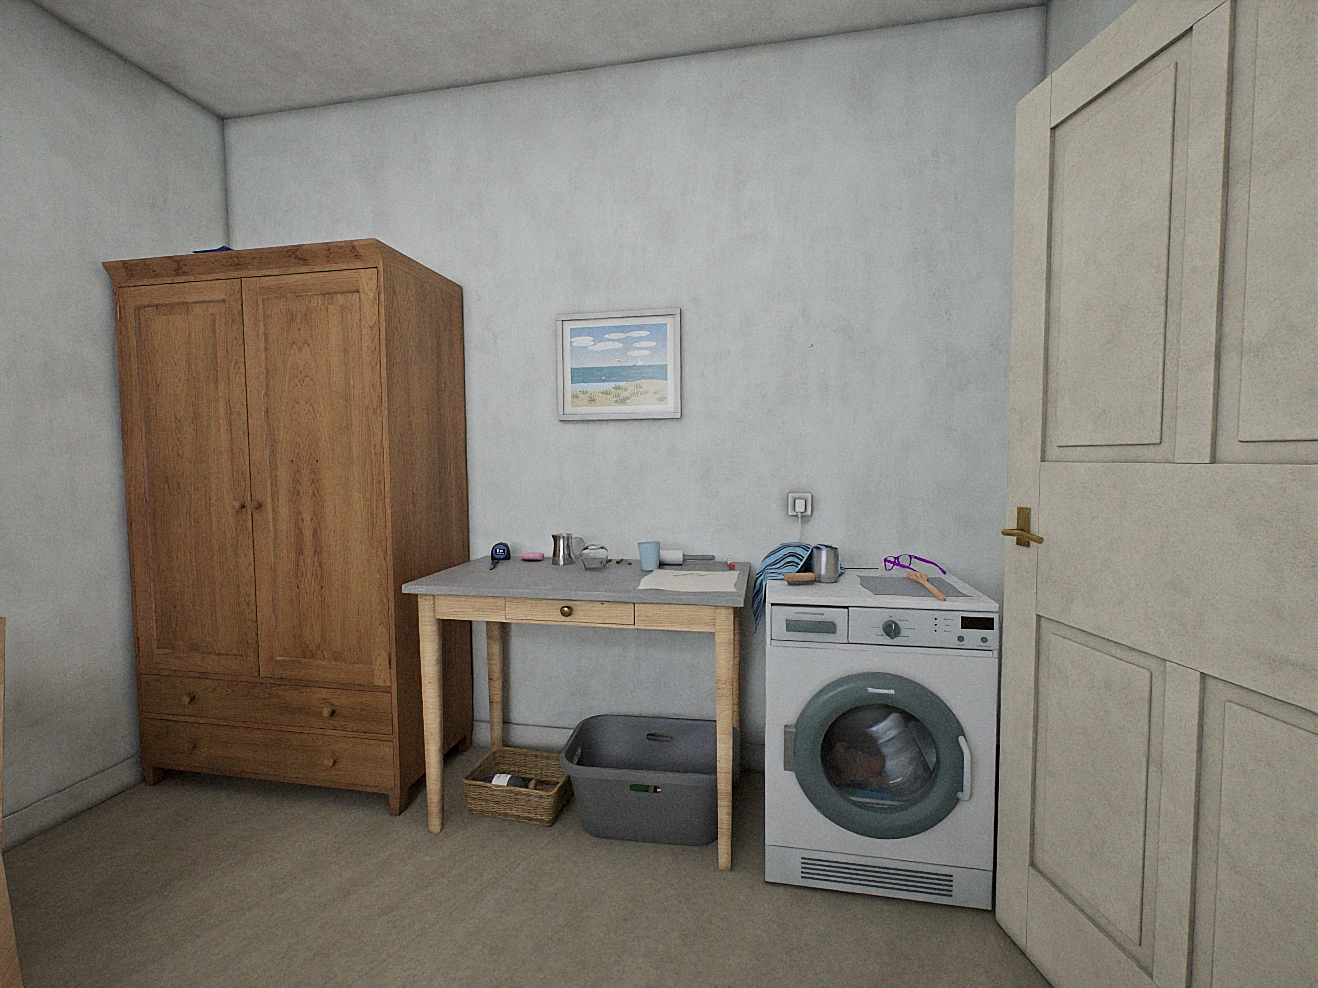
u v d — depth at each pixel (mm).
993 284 2021
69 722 2006
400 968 1404
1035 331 1360
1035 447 1364
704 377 2228
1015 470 1430
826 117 2093
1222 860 971
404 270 2005
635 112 2221
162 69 2230
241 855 1810
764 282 2166
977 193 2015
